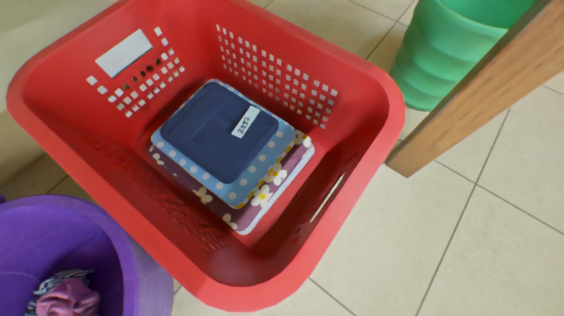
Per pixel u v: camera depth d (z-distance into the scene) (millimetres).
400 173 422
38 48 367
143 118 417
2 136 386
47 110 280
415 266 367
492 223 392
